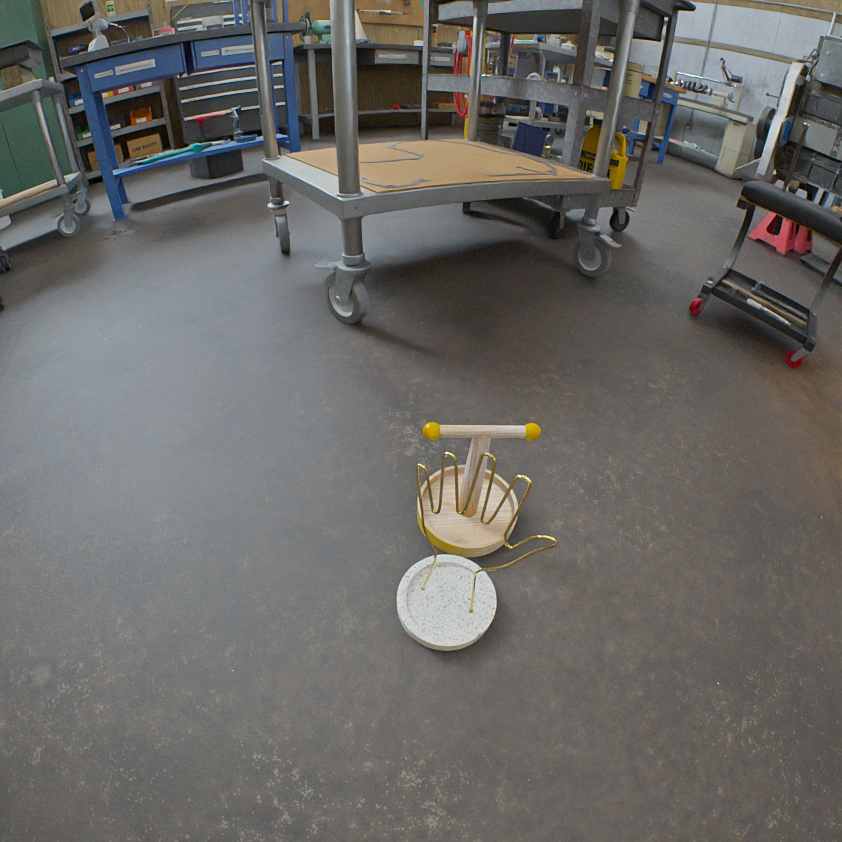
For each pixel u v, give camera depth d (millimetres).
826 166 1350
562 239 1419
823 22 2281
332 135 3589
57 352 886
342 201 701
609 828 300
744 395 806
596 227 1094
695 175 3451
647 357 888
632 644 449
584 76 952
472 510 562
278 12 2808
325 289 914
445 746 375
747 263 1494
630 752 357
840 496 596
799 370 901
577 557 540
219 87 2750
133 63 1297
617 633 460
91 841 256
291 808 321
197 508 582
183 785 322
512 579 519
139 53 1282
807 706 354
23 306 1106
